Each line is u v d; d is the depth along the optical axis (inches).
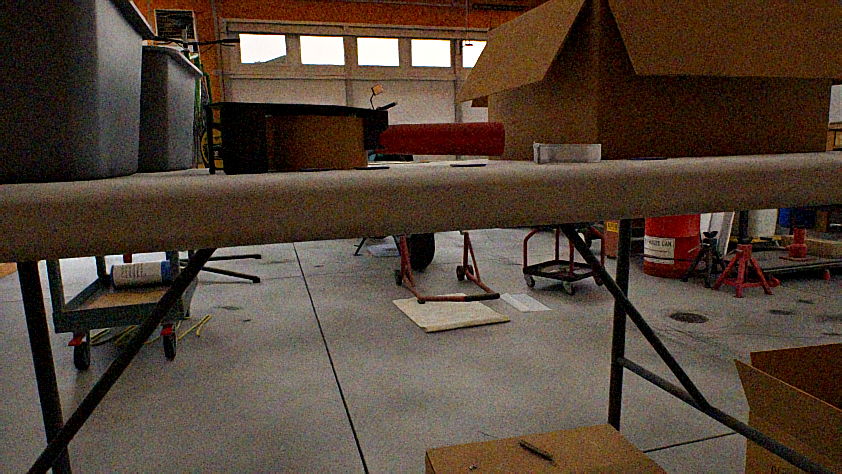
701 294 109.47
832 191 18.97
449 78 235.45
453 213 15.13
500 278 128.54
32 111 14.32
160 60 24.34
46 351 31.30
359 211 14.38
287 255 167.48
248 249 180.87
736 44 23.03
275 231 13.88
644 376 39.80
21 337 94.68
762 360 43.97
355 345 85.76
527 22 27.27
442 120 238.95
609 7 22.51
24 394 70.95
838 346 45.23
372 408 64.15
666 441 55.05
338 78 222.38
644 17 22.01
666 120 24.27
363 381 71.93
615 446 37.05
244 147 17.24
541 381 70.30
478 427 58.98
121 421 62.74
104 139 15.95
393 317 100.02
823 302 101.50
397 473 50.88
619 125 23.48
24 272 30.11
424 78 232.37
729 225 144.58
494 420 60.42
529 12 27.45
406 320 97.97
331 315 102.44
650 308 100.93
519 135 29.38
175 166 27.34
